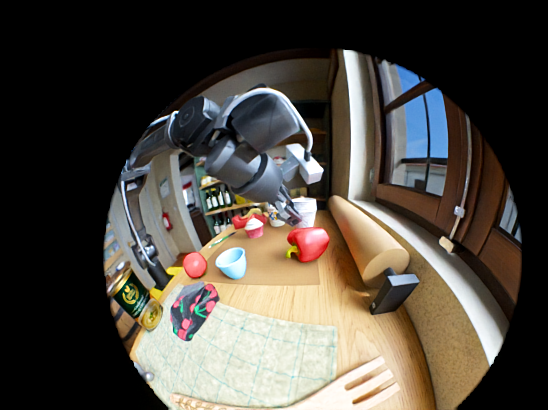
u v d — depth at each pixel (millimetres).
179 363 53
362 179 442
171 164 663
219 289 192
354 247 199
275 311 166
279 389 74
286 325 145
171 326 94
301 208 325
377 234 168
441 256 129
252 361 98
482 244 56
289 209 177
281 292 197
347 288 203
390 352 105
